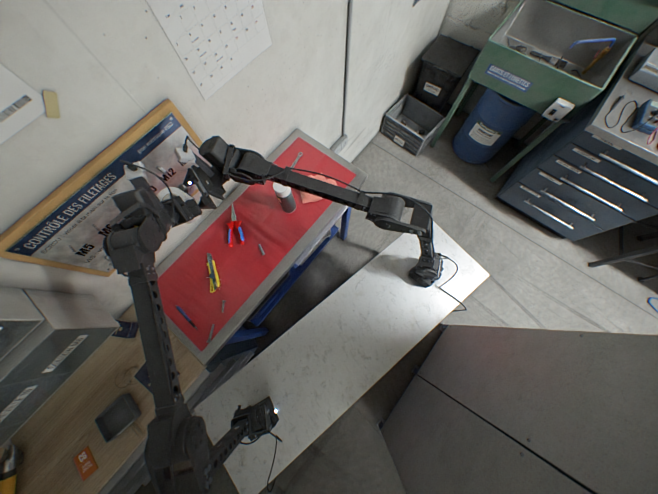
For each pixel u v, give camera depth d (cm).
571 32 145.1
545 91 136.2
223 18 65.2
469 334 134.1
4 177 50.9
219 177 69.8
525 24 154.9
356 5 102.4
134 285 47.5
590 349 70.9
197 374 95.2
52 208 58.6
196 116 76.2
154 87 62.5
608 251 184.8
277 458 89.4
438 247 110.4
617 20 131.5
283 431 91.9
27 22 41.7
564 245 187.6
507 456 71.0
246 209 108.7
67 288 77.1
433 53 183.1
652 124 110.4
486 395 93.8
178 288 99.5
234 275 100.0
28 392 68.7
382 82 168.3
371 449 154.5
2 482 83.4
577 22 140.7
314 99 118.9
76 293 80.7
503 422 79.6
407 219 199.7
